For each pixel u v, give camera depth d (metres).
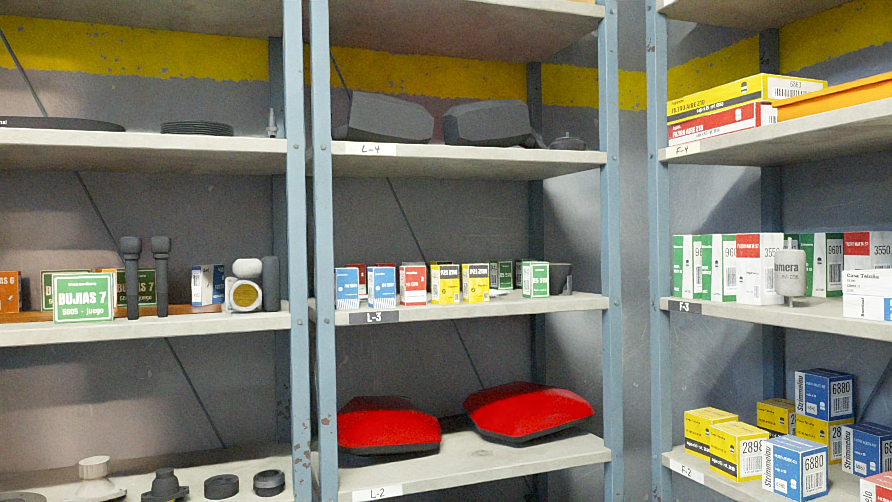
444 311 1.388
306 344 1.280
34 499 1.251
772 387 1.639
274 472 1.332
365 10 1.455
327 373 1.295
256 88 1.663
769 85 1.249
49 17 1.463
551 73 1.973
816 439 1.437
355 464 1.472
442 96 1.847
